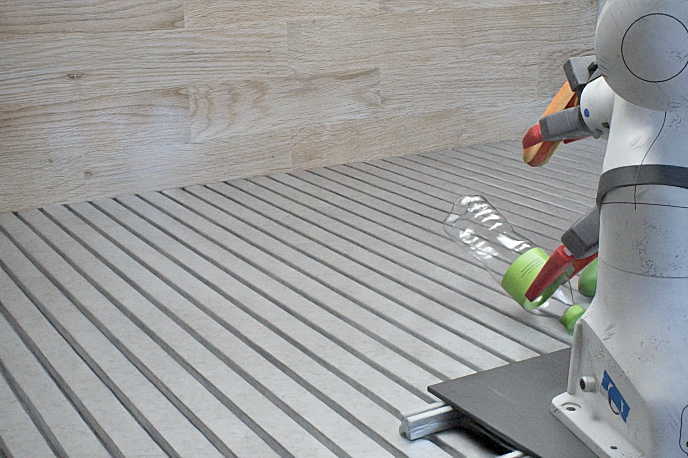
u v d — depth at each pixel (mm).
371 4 2021
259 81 1939
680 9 736
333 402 1032
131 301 1324
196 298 1330
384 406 1031
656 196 842
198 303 1319
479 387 993
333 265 1448
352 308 1283
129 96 1822
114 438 966
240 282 1386
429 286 1355
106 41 1780
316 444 946
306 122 2008
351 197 1811
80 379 1095
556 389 985
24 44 1713
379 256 1483
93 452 941
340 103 2036
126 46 1799
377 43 2047
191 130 1894
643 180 848
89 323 1252
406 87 2104
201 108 1894
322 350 1157
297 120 1998
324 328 1220
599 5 2299
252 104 1943
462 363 1130
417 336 1201
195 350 1165
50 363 1138
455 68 2154
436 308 1276
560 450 871
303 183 1919
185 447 946
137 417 1026
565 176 1928
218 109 1911
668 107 768
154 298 1335
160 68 1838
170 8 1823
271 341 1185
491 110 2225
